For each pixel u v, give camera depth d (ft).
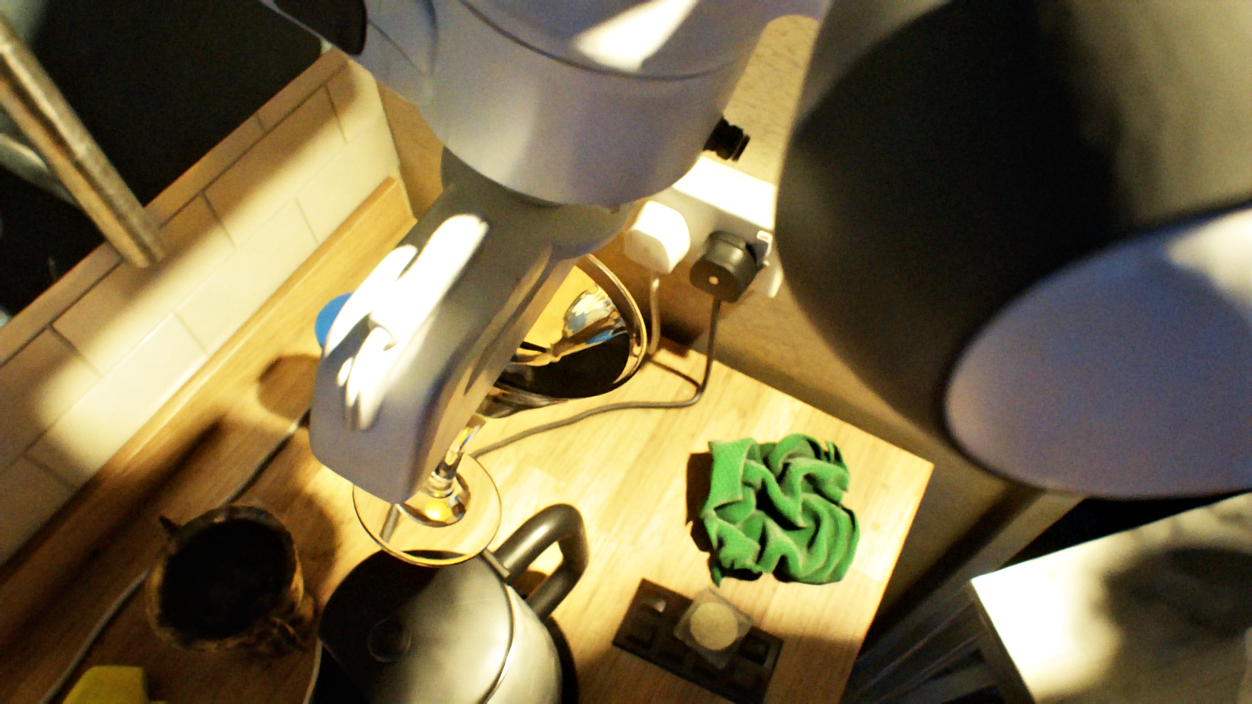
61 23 0.731
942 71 0.305
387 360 0.679
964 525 2.936
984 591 2.326
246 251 2.525
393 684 1.581
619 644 2.315
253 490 2.559
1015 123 0.290
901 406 0.398
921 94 0.312
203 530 2.097
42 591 2.324
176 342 2.428
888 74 0.322
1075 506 5.711
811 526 2.465
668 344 2.865
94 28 0.759
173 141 0.883
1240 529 2.432
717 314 2.392
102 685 2.122
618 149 0.666
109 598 2.377
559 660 2.242
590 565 2.446
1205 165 0.264
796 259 0.409
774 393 2.765
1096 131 0.276
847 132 0.343
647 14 0.567
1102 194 0.278
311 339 2.860
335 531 2.492
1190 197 0.267
